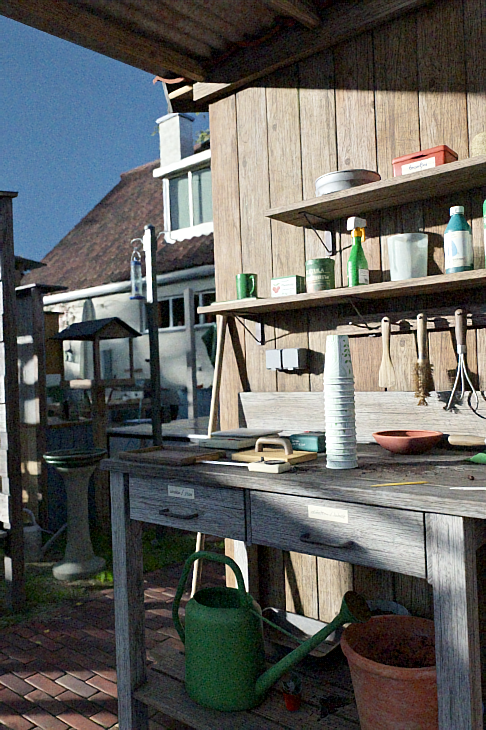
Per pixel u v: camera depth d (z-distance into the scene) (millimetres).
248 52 2156
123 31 1963
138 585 1745
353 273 1754
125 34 1969
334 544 1227
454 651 1101
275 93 2134
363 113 1910
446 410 1647
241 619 1602
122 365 11743
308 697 1642
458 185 1647
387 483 1242
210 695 1600
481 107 1673
